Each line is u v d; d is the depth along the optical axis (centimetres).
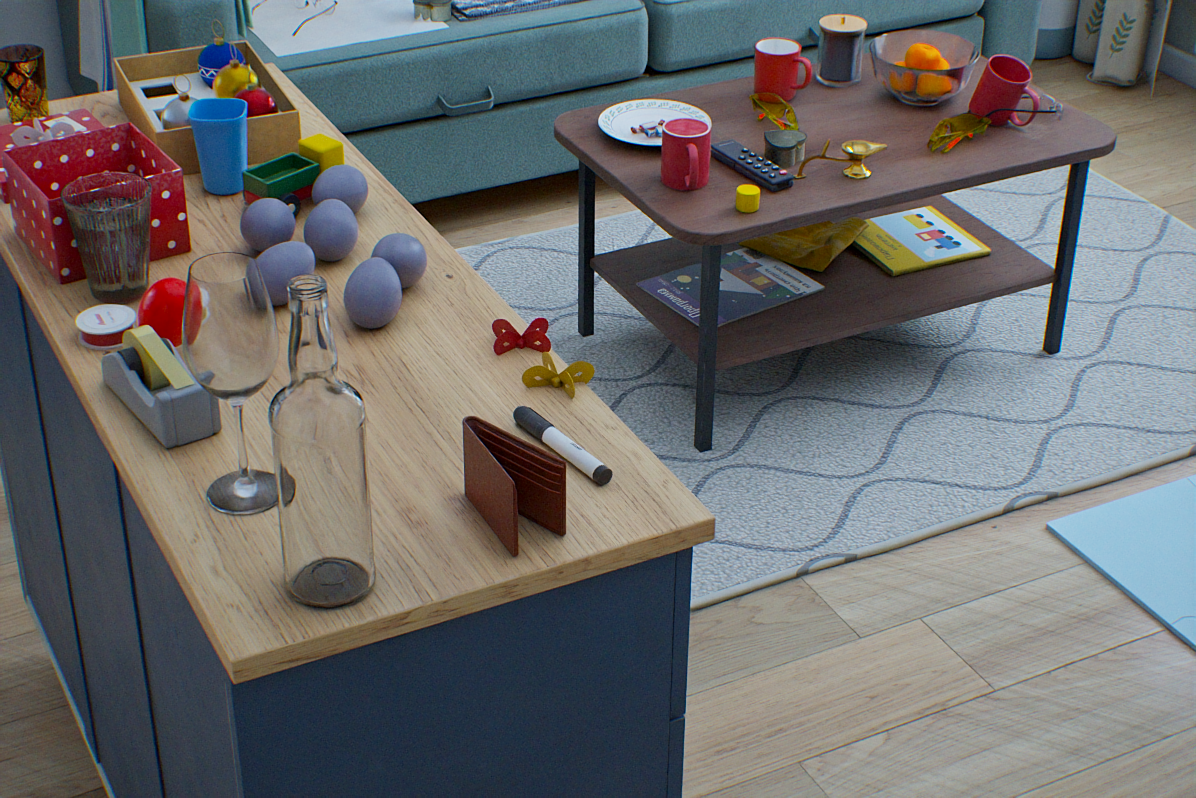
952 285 351.2
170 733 191.2
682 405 346.3
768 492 322.9
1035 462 330.6
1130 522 315.8
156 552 173.9
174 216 209.3
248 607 158.4
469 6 387.5
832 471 328.5
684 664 179.0
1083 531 313.6
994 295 350.0
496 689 169.0
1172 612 295.5
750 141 337.5
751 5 407.6
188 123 228.1
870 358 361.2
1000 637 291.5
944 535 314.0
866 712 276.5
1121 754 269.6
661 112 345.5
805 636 291.2
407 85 378.7
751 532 312.3
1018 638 291.4
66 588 235.2
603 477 173.6
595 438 180.8
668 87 409.2
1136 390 352.2
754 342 332.7
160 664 186.7
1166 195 424.5
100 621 217.5
